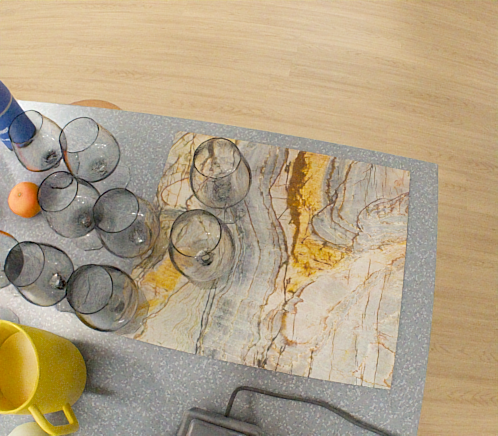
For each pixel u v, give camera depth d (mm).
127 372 560
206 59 1973
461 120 1830
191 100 1873
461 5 2185
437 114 1841
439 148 1767
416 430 522
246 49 1997
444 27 2089
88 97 1898
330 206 654
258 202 657
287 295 600
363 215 647
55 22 2143
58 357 475
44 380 427
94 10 2164
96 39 2060
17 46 2082
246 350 570
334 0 2155
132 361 566
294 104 1858
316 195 661
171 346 573
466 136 1794
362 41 2022
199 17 2100
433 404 1354
